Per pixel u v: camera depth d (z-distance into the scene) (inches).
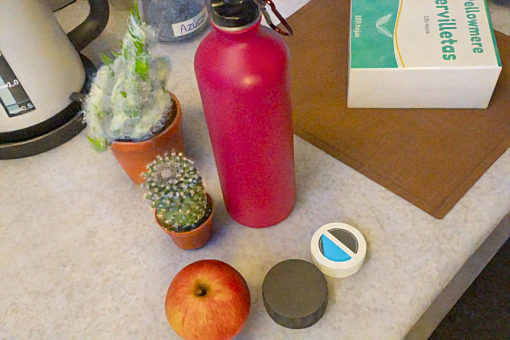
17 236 21.49
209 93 15.76
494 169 21.74
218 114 16.25
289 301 17.79
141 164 20.99
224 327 16.29
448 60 22.50
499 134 22.82
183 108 25.55
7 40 21.23
